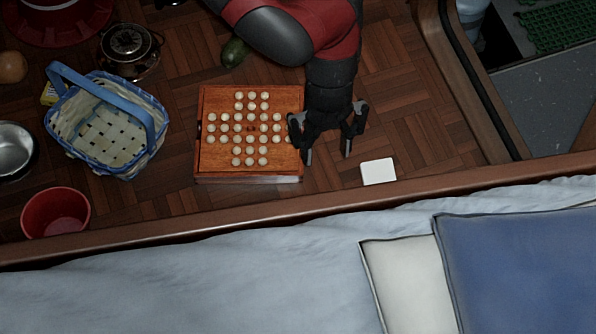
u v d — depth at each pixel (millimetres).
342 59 1494
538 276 933
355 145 1908
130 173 1725
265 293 1095
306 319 1086
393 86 2003
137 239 1148
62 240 1130
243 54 1939
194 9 2017
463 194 1283
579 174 1332
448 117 1985
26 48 1892
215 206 1782
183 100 1893
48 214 1683
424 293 1028
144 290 1071
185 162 1820
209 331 1058
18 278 1054
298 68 1984
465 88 2015
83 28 1919
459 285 952
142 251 1101
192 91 1908
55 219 1703
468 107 1990
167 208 1763
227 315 1072
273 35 1340
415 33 2090
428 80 2027
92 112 1814
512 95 2280
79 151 1679
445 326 1007
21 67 1813
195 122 1871
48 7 1850
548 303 915
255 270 1106
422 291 1030
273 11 1336
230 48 1925
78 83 1617
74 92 1737
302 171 1818
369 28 2074
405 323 1020
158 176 1794
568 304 916
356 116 1627
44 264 1127
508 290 925
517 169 1299
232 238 1141
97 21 1945
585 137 1519
